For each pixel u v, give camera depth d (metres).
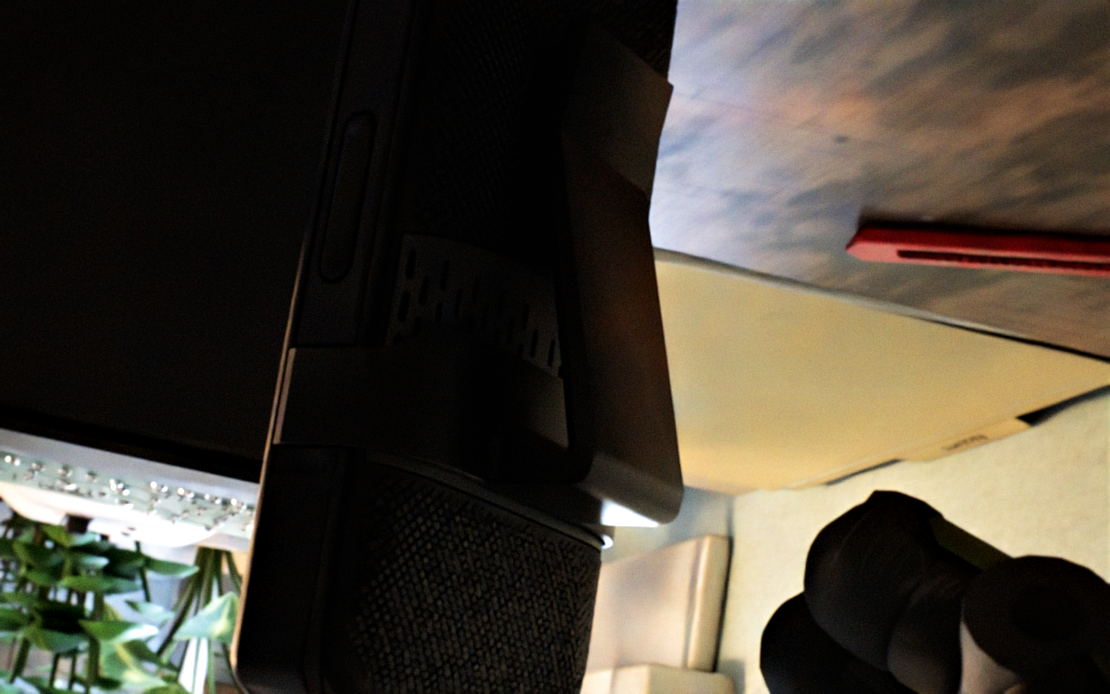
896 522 0.179
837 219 0.504
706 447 0.862
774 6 0.389
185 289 0.306
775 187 0.488
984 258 0.503
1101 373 0.668
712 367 0.732
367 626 0.216
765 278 0.616
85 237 0.302
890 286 0.551
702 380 0.752
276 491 0.222
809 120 0.443
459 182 0.230
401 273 0.225
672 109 0.449
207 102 0.313
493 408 0.230
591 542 0.253
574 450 0.224
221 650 2.003
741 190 0.494
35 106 0.302
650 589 1.081
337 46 0.322
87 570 1.054
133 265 0.304
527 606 0.240
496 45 0.236
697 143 0.467
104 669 1.294
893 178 0.470
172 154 0.309
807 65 0.414
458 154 0.230
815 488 0.944
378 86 0.232
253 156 0.314
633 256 0.246
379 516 0.218
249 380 0.307
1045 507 0.744
